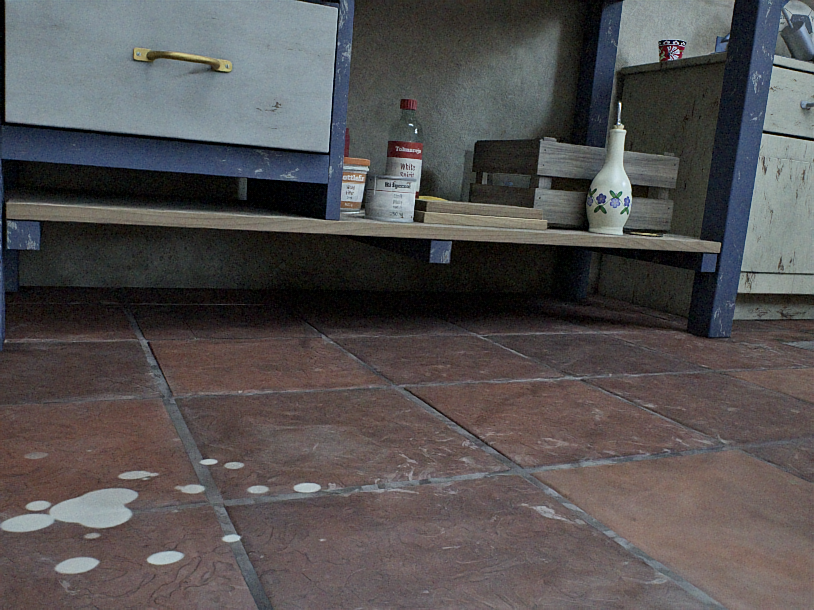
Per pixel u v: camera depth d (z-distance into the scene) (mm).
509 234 1293
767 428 939
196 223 1067
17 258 1406
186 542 536
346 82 1121
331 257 1760
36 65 931
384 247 1408
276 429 787
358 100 1717
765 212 1745
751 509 682
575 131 1941
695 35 2095
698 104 1770
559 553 568
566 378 1120
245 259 1675
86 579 478
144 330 1192
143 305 1396
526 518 624
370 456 733
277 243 1699
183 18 992
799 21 1810
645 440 854
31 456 663
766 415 999
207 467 679
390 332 1336
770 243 1772
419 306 1640
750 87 1463
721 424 940
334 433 789
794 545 615
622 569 551
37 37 925
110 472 644
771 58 1472
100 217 1011
